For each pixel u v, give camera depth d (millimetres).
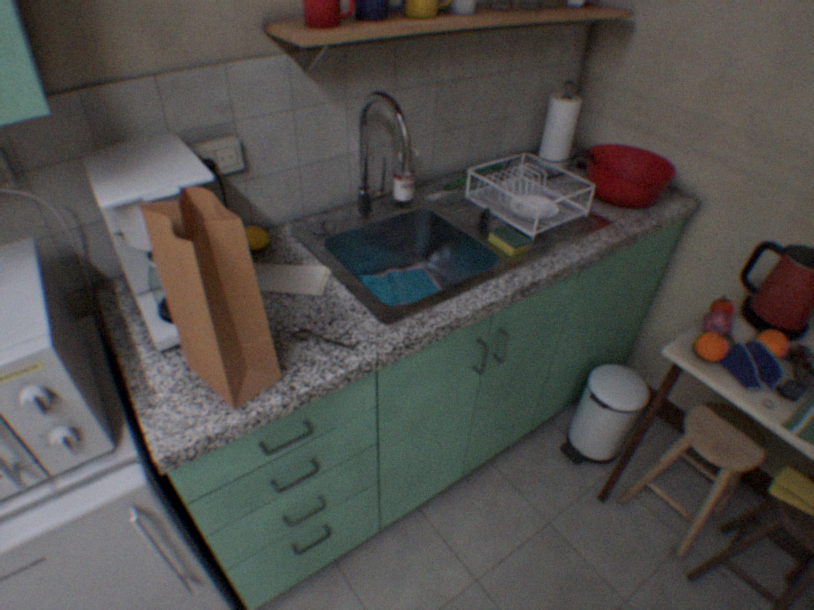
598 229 1358
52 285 869
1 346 646
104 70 901
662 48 1445
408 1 1076
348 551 1547
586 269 1342
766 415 1057
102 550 824
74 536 767
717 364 1180
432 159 1529
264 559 1184
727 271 1543
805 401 1085
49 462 753
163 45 939
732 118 1358
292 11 1050
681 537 1592
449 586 1471
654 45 1461
